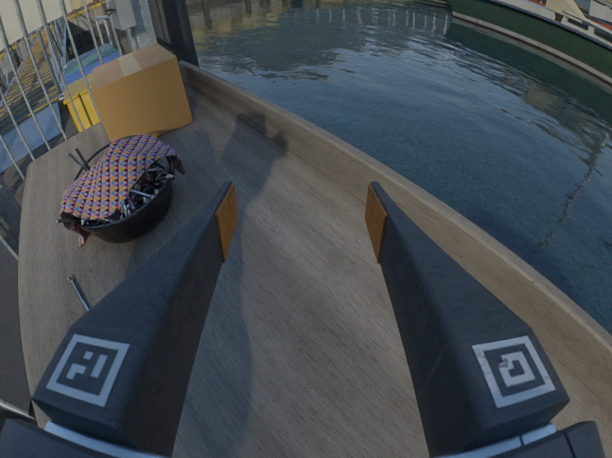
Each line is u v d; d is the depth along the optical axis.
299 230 0.475
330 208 0.502
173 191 0.562
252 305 0.393
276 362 0.340
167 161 0.524
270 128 0.629
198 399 0.310
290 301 0.394
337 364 0.334
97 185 0.430
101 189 0.430
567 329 0.264
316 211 0.500
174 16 2.060
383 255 0.119
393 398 0.300
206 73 0.779
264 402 0.308
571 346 0.264
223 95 0.741
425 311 0.074
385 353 0.337
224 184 0.138
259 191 0.542
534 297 0.295
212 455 0.265
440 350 0.063
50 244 0.492
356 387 0.313
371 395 0.305
